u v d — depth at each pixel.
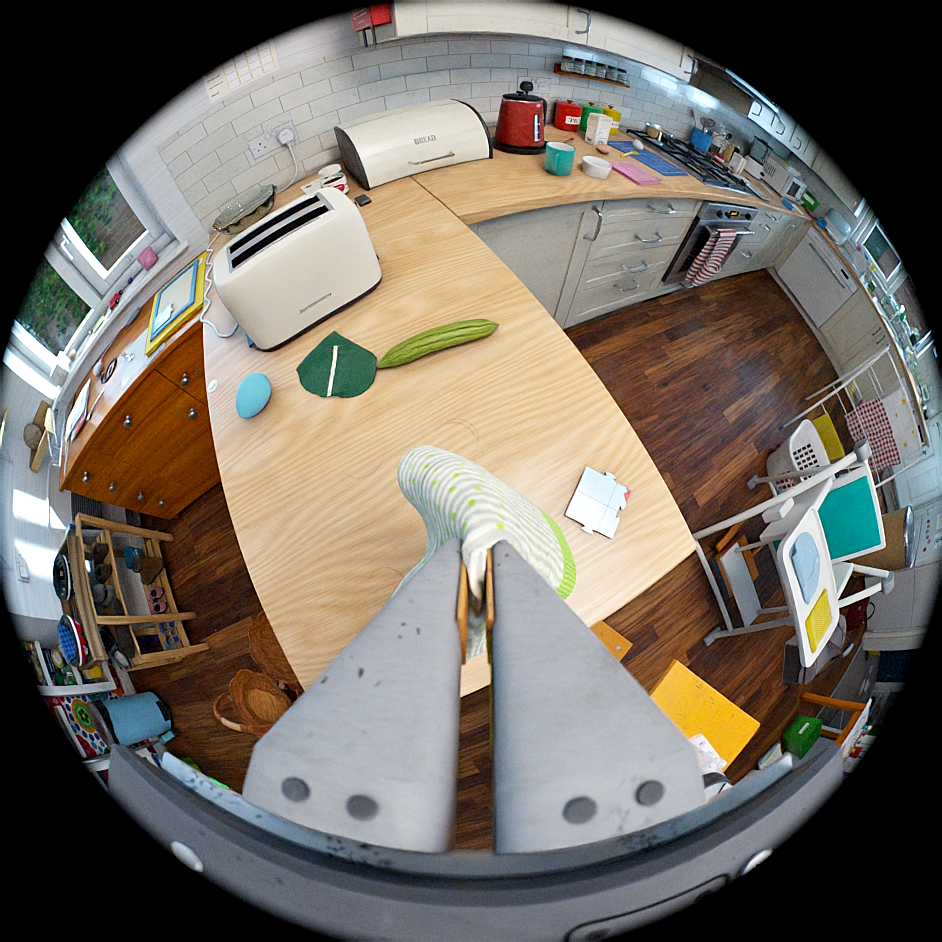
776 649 1.147
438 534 0.123
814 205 0.809
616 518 0.448
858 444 0.506
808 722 0.831
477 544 0.082
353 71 0.363
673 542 0.446
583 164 0.650
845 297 1.040
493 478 0.147
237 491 0.474
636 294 1.406
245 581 1.304
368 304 0.549
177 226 0.554
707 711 0.377
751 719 0.359
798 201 0.845
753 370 1.522
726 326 1.594
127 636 0.742
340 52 0.253
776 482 1.359
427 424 0.492
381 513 0.464
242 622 1.258
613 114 0.685
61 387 0.537
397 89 0.505
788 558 0.619
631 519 0.455
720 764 0.299
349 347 0.516
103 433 0.623
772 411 1.460
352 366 0.515
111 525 0.886
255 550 0.453
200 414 0.929
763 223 1.002
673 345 1.546
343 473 0.478
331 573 0.445
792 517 0.744
